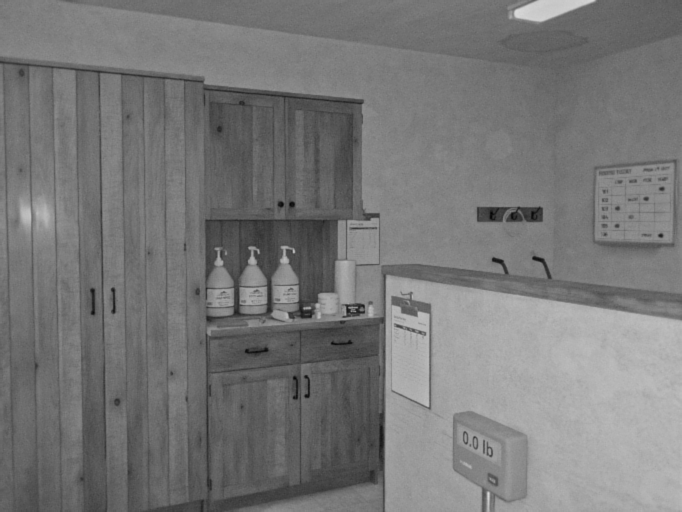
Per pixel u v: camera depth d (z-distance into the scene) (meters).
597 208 4.125
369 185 3.825
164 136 2.818
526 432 1.520
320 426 3.181
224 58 3.404
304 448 3.138
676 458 1.164
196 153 2.883
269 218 3.218
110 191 2.728
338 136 3.378
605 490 1.311
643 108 3.811
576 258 4.305
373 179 3.835
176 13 3.222
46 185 2.617
